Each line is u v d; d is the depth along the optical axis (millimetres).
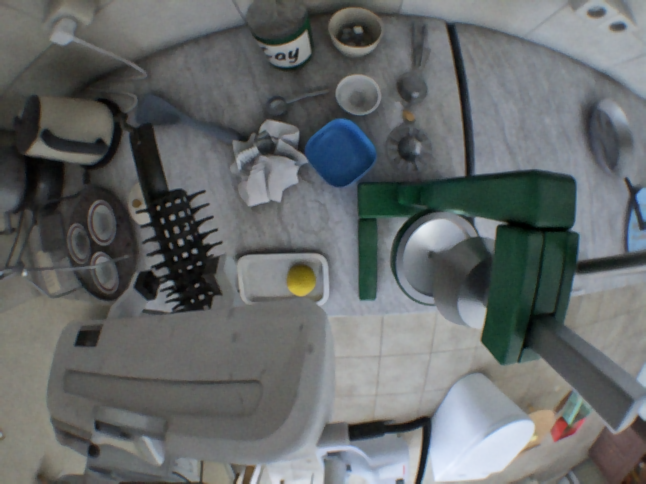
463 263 175
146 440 916
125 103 440
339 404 1619
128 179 479
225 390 98
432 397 1542
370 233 433
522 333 111
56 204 509
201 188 468
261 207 464
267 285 492
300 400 84
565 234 97
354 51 342
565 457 1665
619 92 279
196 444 73
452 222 276
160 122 434
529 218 102
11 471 265
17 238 497
